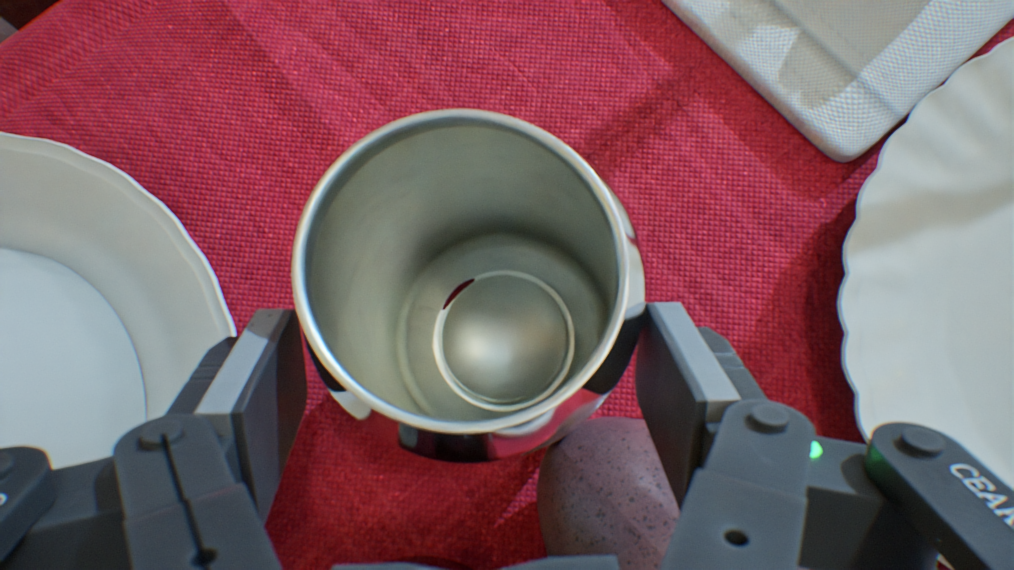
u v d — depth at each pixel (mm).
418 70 250
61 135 253
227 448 101
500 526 221
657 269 233
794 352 226
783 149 239
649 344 135
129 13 259
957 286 222
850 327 206
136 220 225
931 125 217
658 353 129
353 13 255
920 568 96
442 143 152
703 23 240
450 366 223
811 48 236
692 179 238
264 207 244
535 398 226
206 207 245
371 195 158
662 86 244
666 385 124
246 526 74
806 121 232
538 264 232
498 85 248
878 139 231
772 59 236
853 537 97
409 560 204
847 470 98
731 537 74
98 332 213
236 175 246
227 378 111
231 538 72
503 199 194
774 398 224
